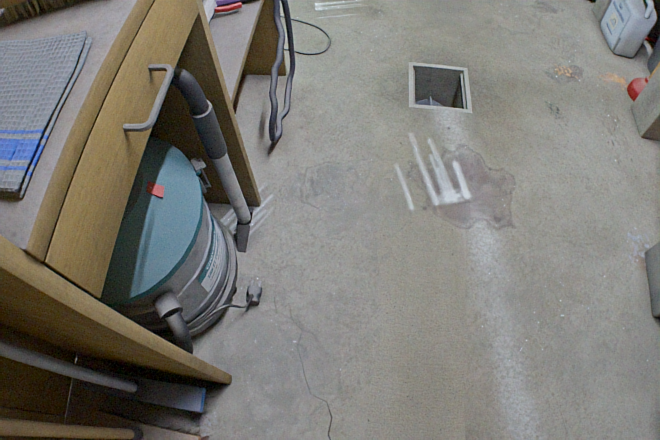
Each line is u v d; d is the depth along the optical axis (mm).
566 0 1632
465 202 1209
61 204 355
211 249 901
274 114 1159
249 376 1022
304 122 1344
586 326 1041
